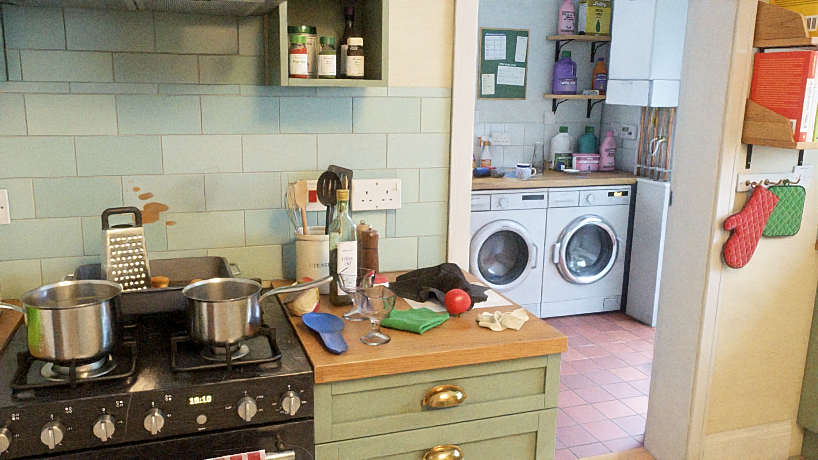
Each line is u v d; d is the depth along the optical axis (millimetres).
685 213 2515
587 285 4407
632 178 4313
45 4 1532
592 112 4831
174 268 1769
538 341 1520
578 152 4753
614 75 4208
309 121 1868
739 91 2305
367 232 1807
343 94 1883
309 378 1362
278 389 1345
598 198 4292
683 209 2523
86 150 1703
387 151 1958
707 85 2379
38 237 1709
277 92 1824
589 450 2810
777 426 2716
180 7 1545
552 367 1572
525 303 4282
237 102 1797
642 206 4293
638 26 3971
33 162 1671
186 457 1307
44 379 1301
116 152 1726
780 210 2455
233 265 1882
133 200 1763
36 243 1710
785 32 2168
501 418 1555
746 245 2403
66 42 1641
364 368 1395
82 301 1419
